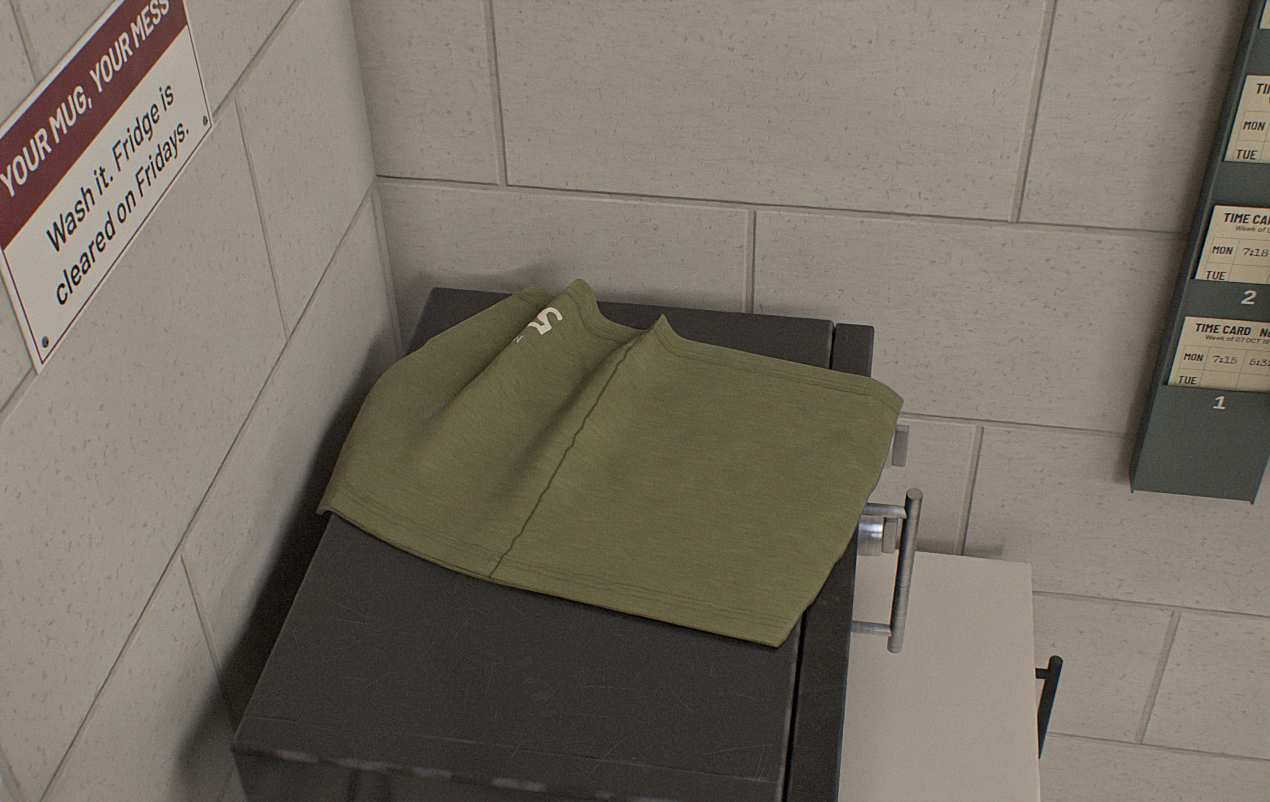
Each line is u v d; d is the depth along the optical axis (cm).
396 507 105.4
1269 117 110.1
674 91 118.4
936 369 131.3
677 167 122.7
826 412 111.8
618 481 106.8
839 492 105.6
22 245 75.3
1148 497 136.5
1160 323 124.6
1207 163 114.6
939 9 110.6
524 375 114.0
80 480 83.4
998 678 127.9
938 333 128.9
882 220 122.7
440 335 119.6
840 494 105.5
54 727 83.1
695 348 117.7
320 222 116.0
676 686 93.8
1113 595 144.9
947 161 118.4
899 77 114.5
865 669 128.9
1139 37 109.6
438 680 94.6
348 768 90.4
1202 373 123.8
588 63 118.1
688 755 90.0
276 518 112.6
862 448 109.1
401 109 123.5
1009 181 118.6
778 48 114.6
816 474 106.9
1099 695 154.0
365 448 109.9
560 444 107.2
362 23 119.1
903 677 128.2
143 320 88.9
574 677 94.5
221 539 103.0
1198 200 116.5
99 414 84.8
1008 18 110.2
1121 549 141.0
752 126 119.2
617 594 99.0
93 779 88.1
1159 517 137.8
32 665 80.2
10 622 77.7
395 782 90.6
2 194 73.2
